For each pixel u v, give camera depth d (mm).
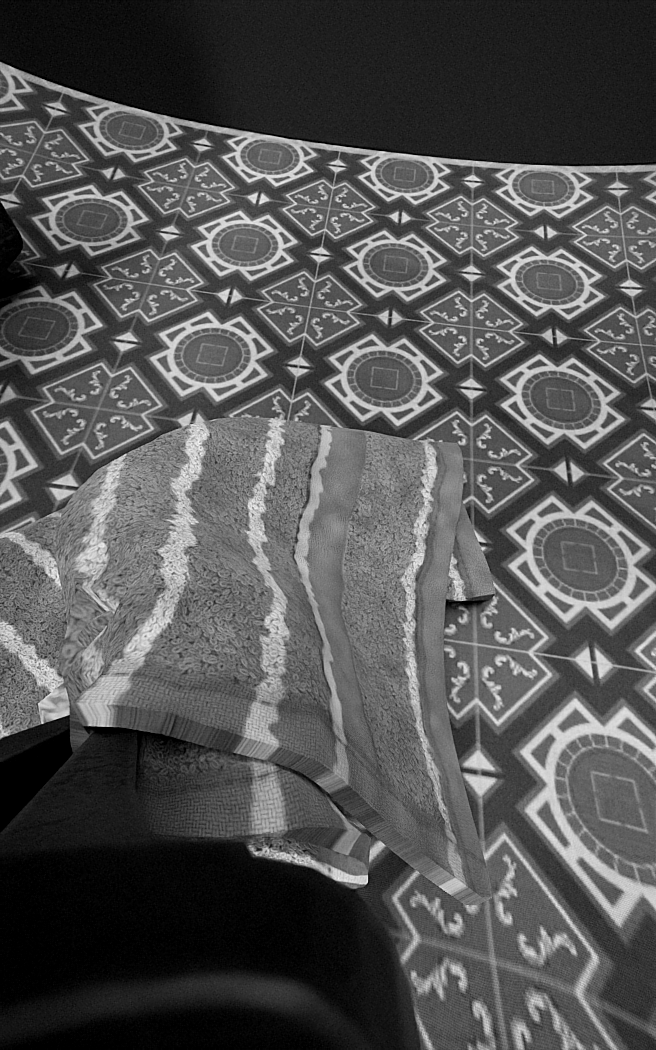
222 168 319
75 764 68
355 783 95
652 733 178
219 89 324
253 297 270
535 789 168
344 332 261
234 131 337
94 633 98
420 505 186
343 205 310
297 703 94
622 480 226
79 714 80
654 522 217
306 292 274
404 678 152
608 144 326
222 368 246
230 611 101
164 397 236
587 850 162
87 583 103
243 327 259
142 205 299
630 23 294
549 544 210
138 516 117
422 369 252
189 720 81
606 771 172
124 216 293
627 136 324
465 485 221
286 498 164
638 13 292
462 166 333
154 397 235
